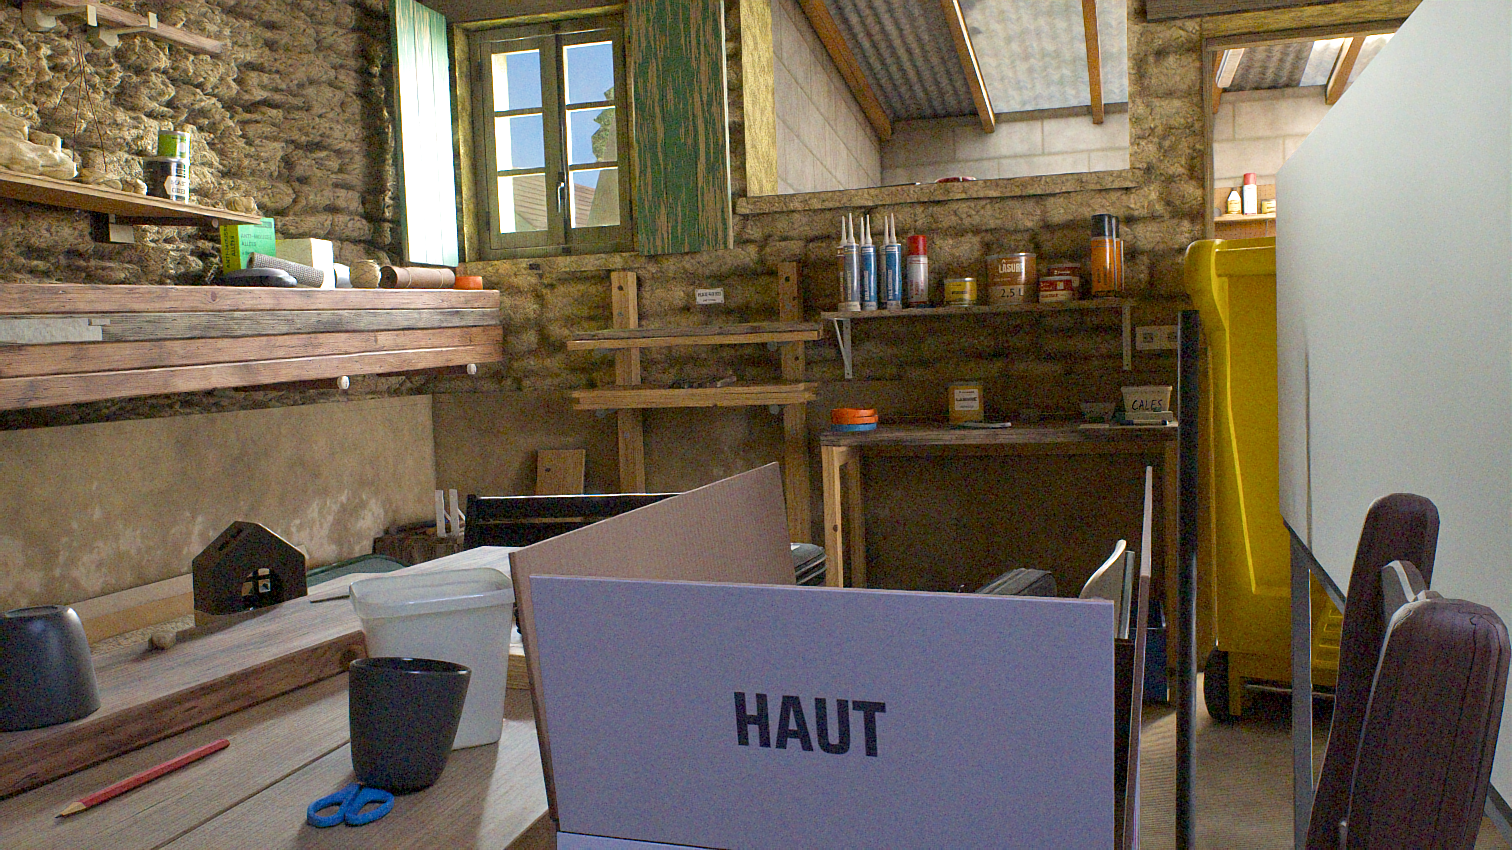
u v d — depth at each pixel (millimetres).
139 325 2853
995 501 4159
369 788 890
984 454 4124
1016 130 7257
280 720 1095
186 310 3007
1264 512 3323
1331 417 1684
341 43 4259
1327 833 802
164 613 3321
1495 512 909
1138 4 3938
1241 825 2732
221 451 3615
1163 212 3968
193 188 3565
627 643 555
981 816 527
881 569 4282
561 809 589
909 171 7447
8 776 913
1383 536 777
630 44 4327
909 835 539
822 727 538
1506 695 890
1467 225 970
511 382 4646
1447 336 1040
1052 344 4077
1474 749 466
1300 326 1989
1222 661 3426
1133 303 3757
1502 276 880
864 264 4072
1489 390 918
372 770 881
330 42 4224
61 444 3073
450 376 4696
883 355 4240
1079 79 6814
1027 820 521
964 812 529
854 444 3824
